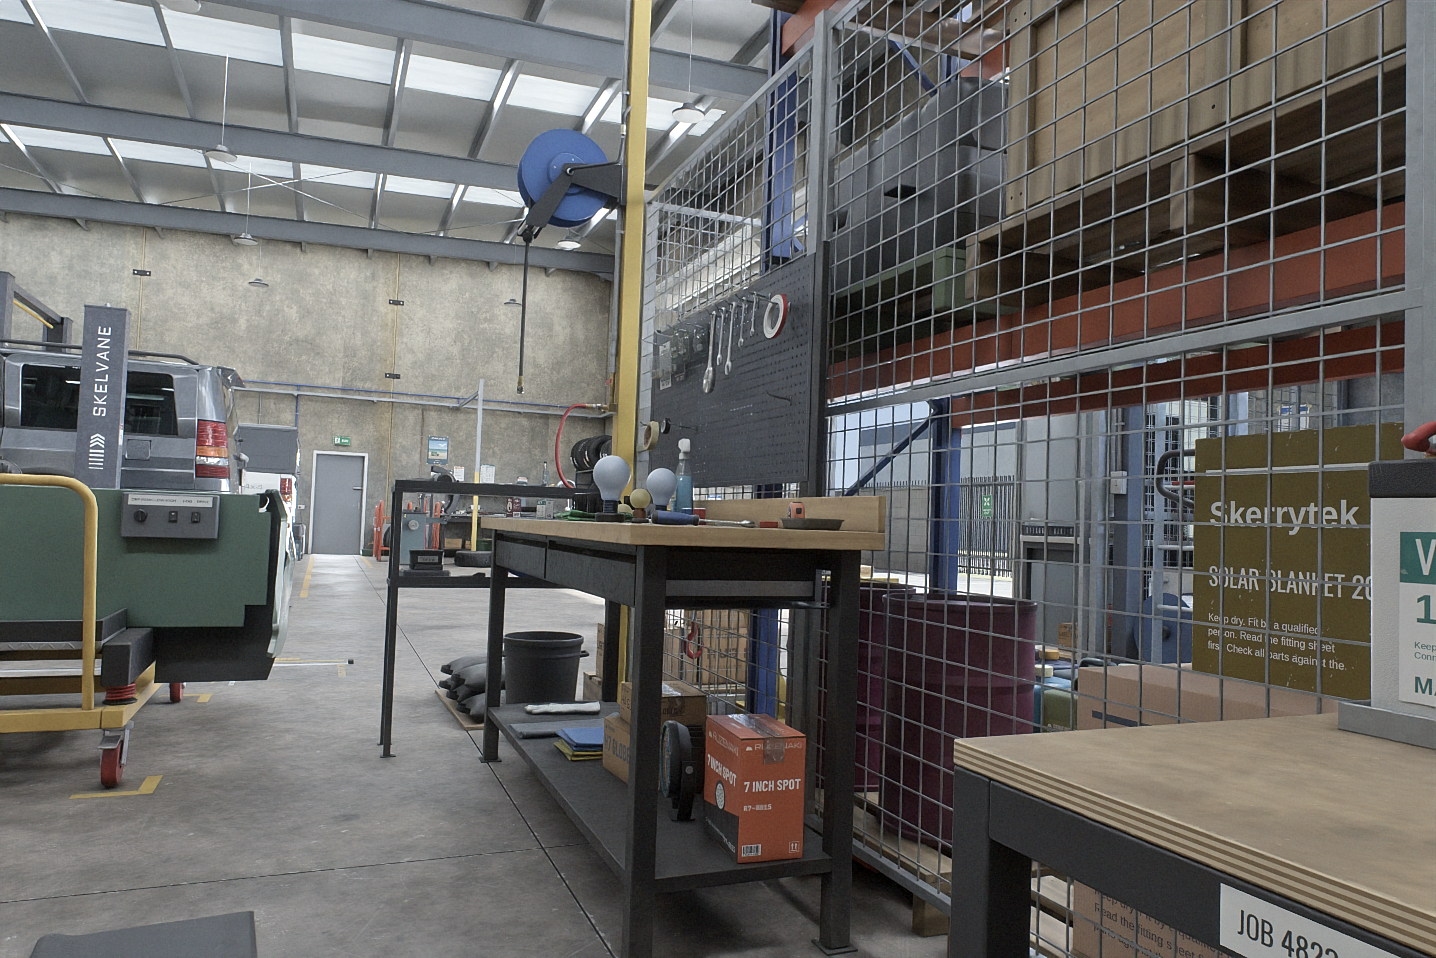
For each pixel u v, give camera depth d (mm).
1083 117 1715
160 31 10840
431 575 3638
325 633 6980
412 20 9750
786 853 2014
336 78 11942
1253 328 1366
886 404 2255
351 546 19592
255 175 15417
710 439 2989
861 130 11560
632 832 1869
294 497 11031
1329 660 1538
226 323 18671
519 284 20939
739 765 1991
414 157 13858
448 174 14041
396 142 14015
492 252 18520
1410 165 1177
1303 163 1578
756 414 2677
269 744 3647
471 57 11377
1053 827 581
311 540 19164
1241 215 1588
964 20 3770
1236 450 1721
